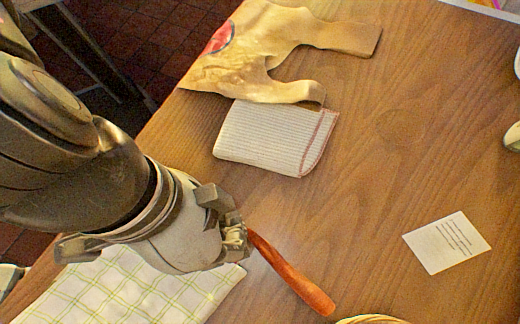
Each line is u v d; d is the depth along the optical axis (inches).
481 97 22.82
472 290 18.94
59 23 33.33
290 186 20.85
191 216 8.29
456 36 24.40
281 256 18.95
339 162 21.34
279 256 18.85
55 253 9.33
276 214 20.30
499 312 18.59
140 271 18.41
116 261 18.77
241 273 18.49
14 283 21.29
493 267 19.33
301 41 23.67
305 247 19.68
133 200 6.41
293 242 19.77
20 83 4.40
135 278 18.28
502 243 19.76
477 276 19.17
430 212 20.34
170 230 7.91
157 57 66.05
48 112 4.50
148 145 21.70
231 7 69.94
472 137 21.89
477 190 20.77
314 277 19.15
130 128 50.11
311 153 20.91
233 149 20.67
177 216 8.00
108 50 66.57
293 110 21.75
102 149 5.87
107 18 69.03
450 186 20.85
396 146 21.69
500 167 21.24
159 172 7.31
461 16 24.96
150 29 68.17
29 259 53.96
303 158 20.67
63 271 18.82
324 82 23.18
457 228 20.01
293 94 21.36
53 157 4.60
